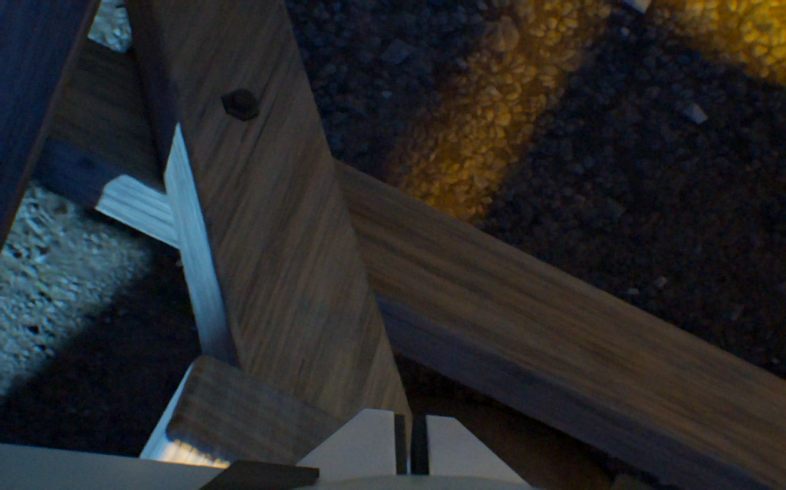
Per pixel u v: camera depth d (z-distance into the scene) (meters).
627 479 0.956
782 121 1.257
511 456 1.493
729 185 1.307
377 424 0.250
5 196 0.870
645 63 1.248
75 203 1.464
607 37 1.240
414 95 1.312
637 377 0.957
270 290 0.825
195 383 0.484
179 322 1.538
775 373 1.427
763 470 0.951
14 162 0.853
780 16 1.199
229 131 0.887
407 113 1.325
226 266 0.823
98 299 1.541
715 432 0.954
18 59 0.807
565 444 1.528
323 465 0.218
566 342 0.951
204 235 0.836
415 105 1.318
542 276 0.979
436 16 1.259
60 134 0.889
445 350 0.931
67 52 0.799
